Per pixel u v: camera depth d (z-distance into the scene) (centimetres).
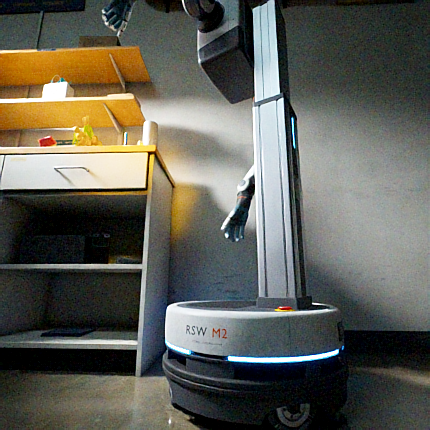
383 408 73.9
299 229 83.9
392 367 110.7
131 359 103.9
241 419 57.7
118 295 144.5
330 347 65.2
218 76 107.0
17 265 111.3
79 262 116.9
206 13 96.8
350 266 144.8
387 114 164.3
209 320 64.4
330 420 67.3
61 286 146.9
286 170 81.8
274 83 91.8
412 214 149.7
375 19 180.7
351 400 78.9
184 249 150.8
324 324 65.6
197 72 177.3
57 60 158.6
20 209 126.3
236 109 169.7
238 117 168.3
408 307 138.8
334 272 144.4
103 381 93.2
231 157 162.3
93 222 154.5
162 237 132.7
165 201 139.7
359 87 169.4
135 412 70.9
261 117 90.0
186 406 64.0
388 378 97.7
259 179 85.7
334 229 149.7
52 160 117.2
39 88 179.9
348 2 183.0
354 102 167.1
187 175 160.9
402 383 92.8
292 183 83.1
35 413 70.1
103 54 154.4
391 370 106.8
